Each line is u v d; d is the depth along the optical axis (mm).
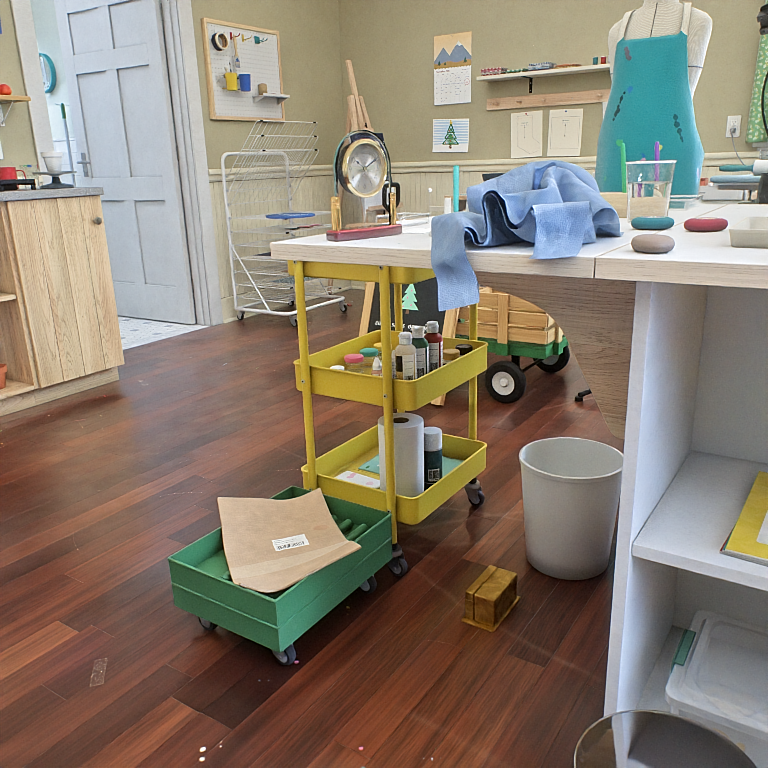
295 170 4979
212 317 4539
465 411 2873
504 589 1564
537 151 4632
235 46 4325
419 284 3009
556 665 1428
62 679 1435
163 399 3146
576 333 1141
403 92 5048
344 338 4122
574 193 931
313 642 1521
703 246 878
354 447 2070
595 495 1623
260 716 1322
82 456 2550
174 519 2072
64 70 4837
